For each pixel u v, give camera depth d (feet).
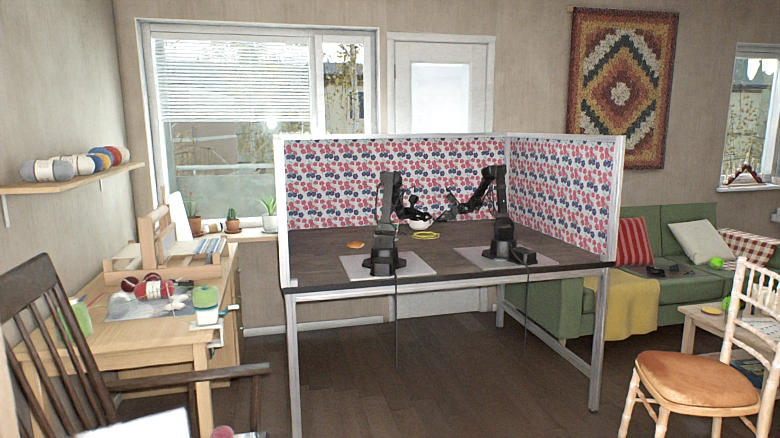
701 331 11.335
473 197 8.488
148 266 7.370
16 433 2.838
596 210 7.971
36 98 6.114
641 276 10.785
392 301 11.940
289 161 9.809
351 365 9.840
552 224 9.272
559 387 8.966
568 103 11.957
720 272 11.026
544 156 9.426
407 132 11.304
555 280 9.936
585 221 8.271
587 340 10.903
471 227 10.168
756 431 5.812
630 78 12.237
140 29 9.833
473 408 8.320
